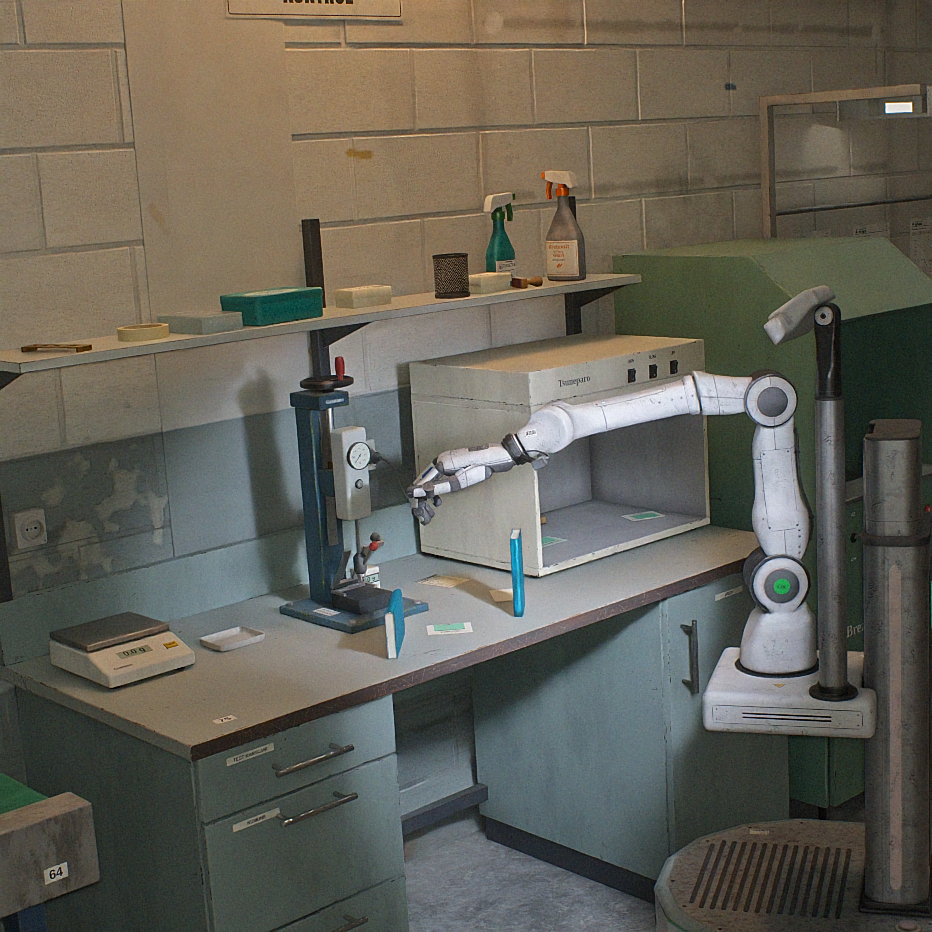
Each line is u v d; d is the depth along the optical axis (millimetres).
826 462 2843
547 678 3818
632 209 4324
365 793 2951
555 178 3891
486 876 3898
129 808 2893
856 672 3055
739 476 3995
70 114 3164
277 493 3605
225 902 2756
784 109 4737
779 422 2994
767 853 3336
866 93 4335
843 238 4300
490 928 3632
